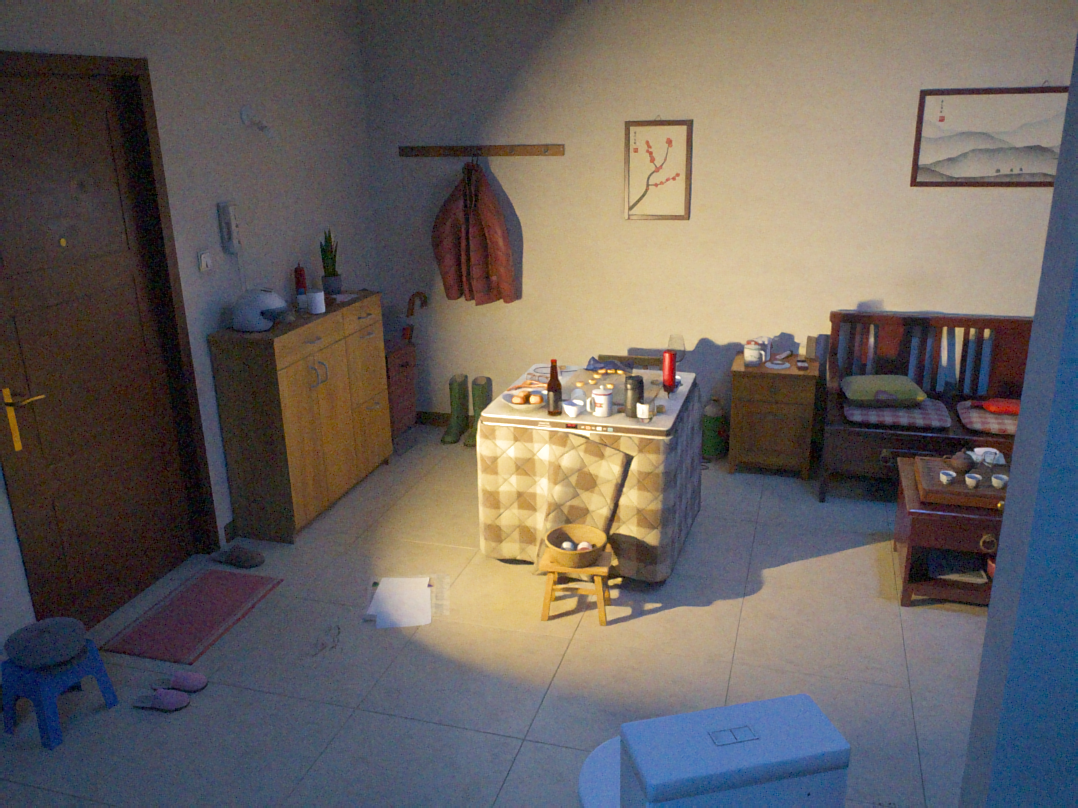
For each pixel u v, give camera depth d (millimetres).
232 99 4127
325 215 4973
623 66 4820
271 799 2714
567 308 5333
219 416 4204
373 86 5255
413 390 5415
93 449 3567
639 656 3366
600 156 5002
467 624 3601
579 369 4355
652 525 3682
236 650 3466
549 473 3751
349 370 4646
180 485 4083
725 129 4770
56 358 3361
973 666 3259
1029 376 1140
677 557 3949
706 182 4882
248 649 3470
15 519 3138
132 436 3769
